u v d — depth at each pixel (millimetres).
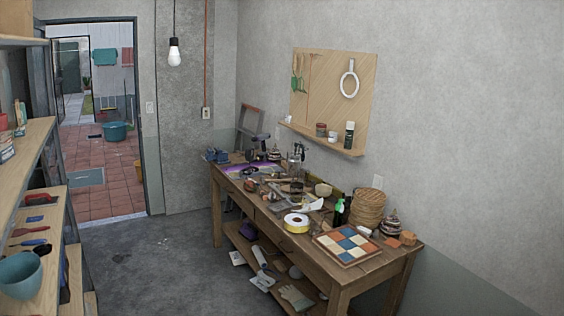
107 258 2571
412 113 1530
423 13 1365
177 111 3041
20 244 1149
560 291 960
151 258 2648
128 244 2800
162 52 2771
